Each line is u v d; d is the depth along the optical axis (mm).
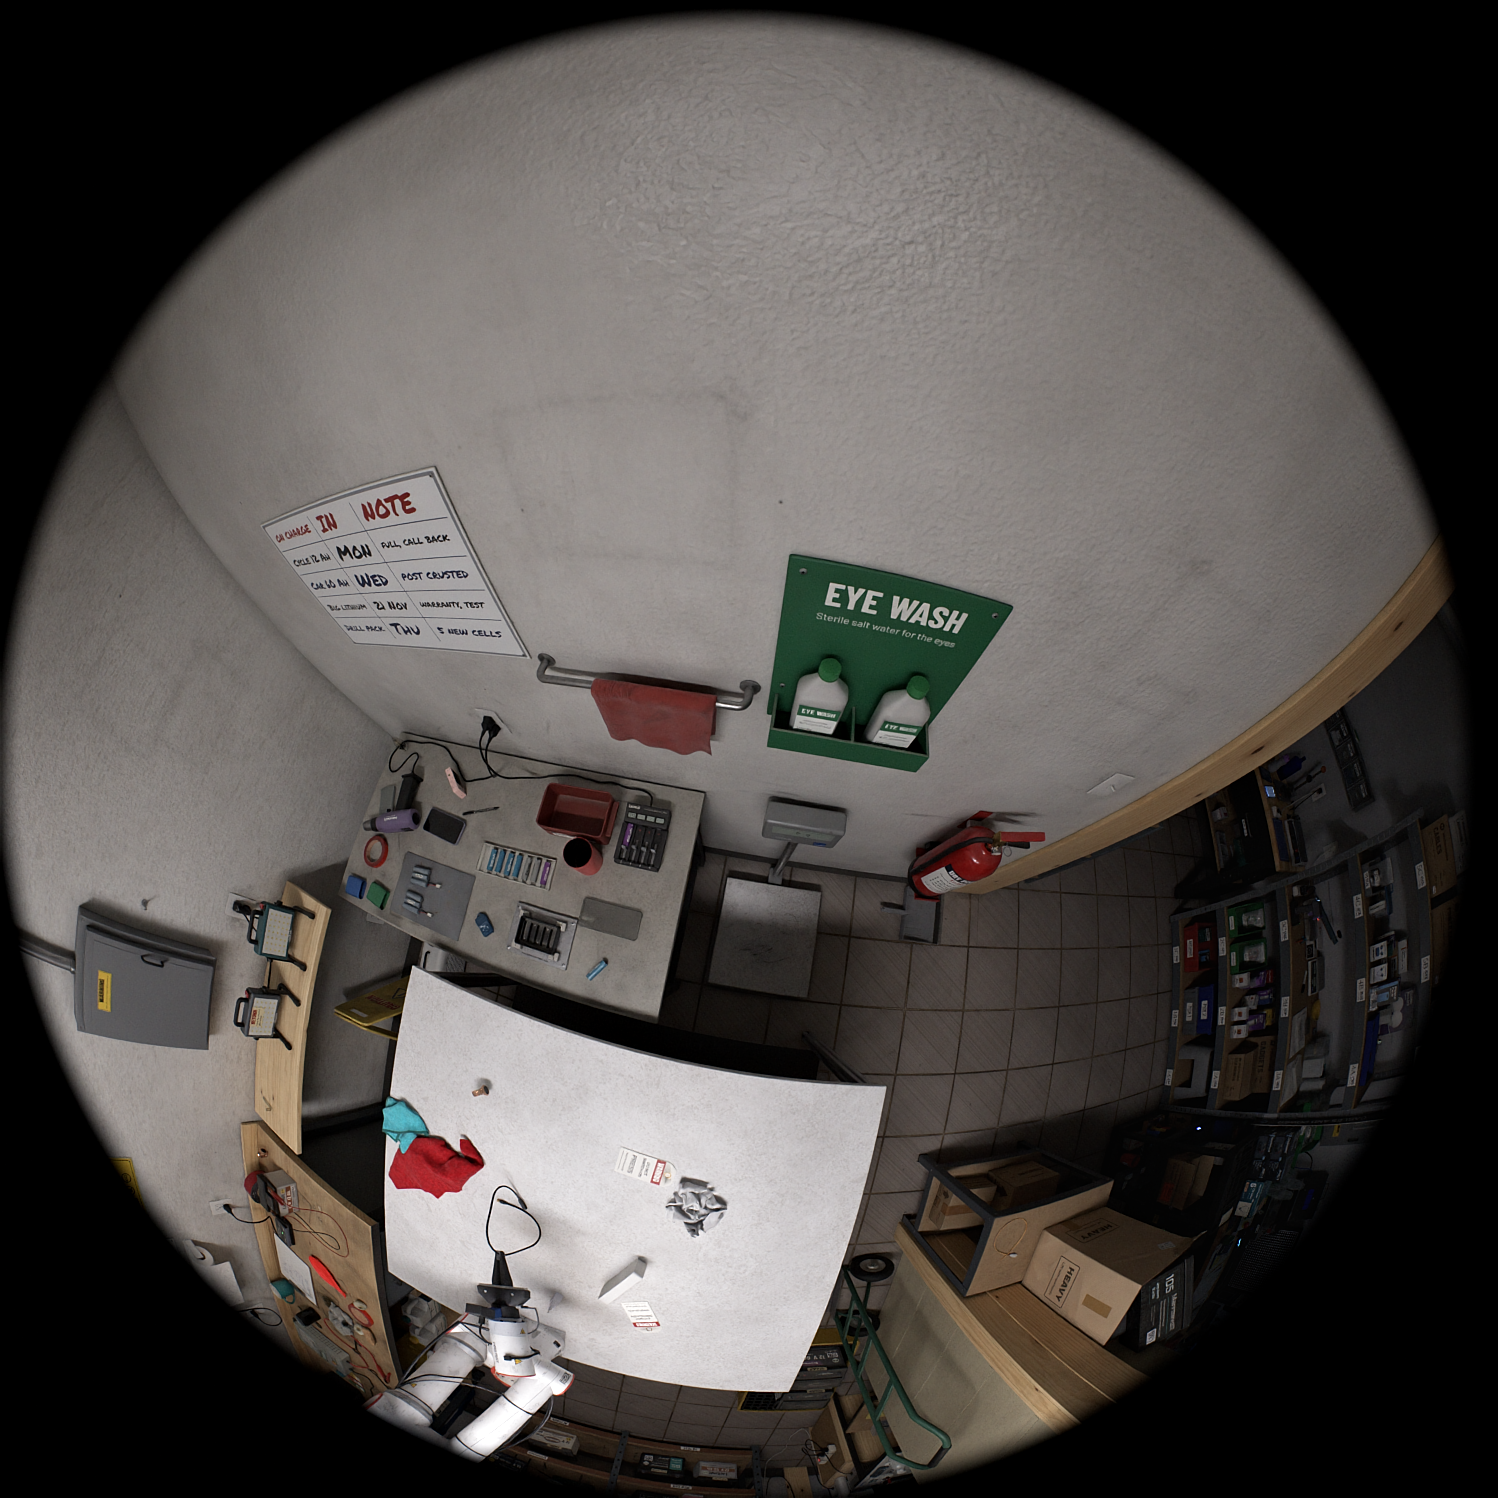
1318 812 867
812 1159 682
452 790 1193
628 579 554
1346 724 665
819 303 219
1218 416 139
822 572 482
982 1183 998
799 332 246
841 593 505
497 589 597
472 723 1102
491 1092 715
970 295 175
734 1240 577
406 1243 426
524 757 1264
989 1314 391
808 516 424
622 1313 434
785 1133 714
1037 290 146
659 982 981
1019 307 167
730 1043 1344
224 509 358
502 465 394
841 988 1637
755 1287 502
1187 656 403
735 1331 418
